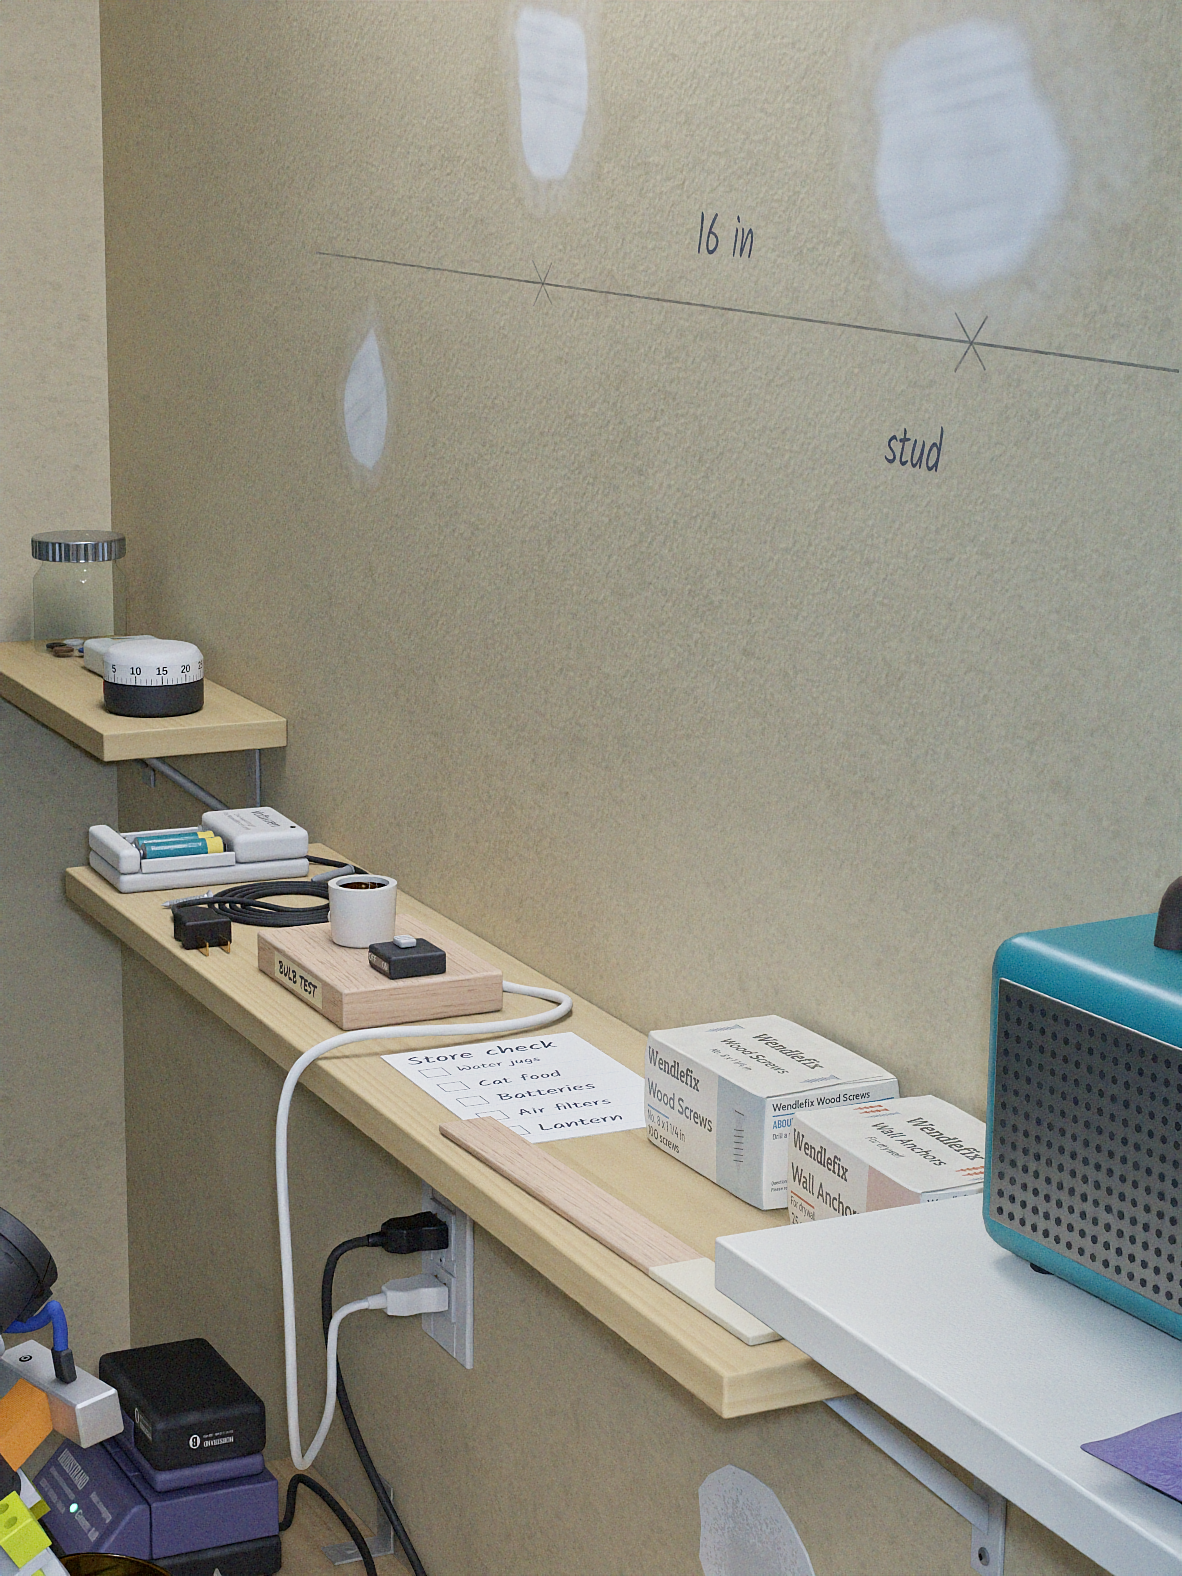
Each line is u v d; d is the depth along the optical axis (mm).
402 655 1828
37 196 2258
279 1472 2056
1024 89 1198
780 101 1370
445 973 1599
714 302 1442
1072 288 1182
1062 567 1204
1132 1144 943
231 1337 2236
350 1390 2018
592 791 1607
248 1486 1886
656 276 1492
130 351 2253
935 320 1271
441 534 1759
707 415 1457
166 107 2132
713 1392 1160
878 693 1338
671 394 1489
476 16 1655
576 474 1592
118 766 2369
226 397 2071
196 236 2098
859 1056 1368
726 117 1416
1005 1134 999
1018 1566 1296
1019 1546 1294
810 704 1392
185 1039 2275
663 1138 1393
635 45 1492
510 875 1712
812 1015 1415
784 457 1395
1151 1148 935
